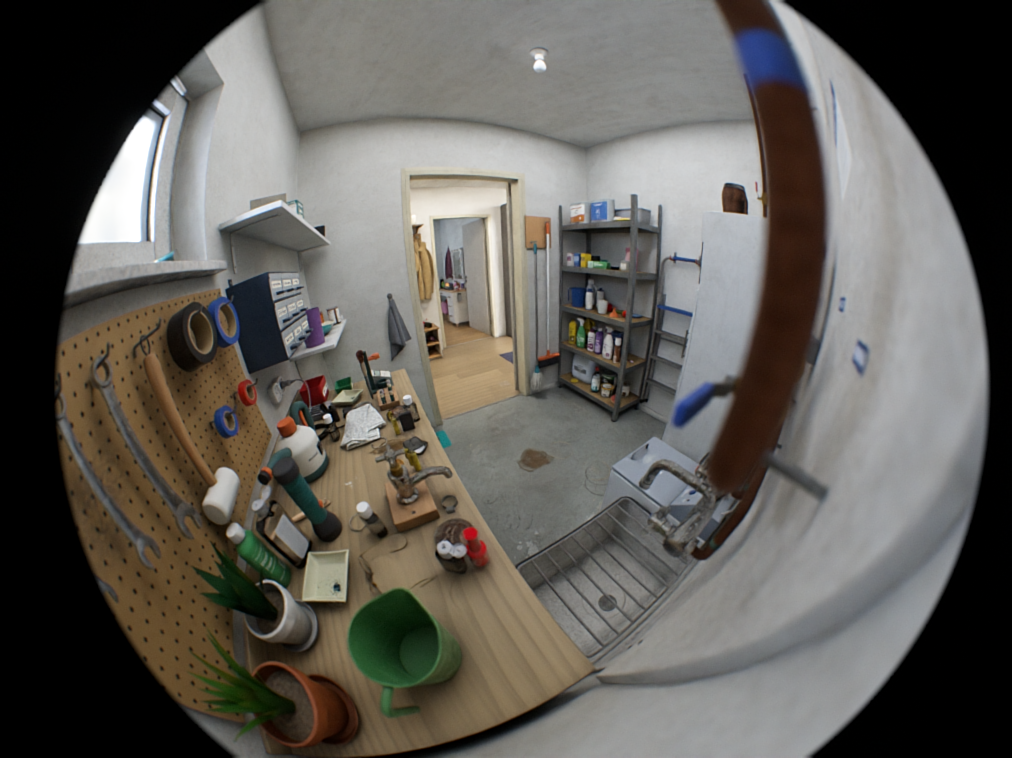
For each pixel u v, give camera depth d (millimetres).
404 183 1285
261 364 502
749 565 114
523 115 1215
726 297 912
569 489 1571
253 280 410
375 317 1591
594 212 1708
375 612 207
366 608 197
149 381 99
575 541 646
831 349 156
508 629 277
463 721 142
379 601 211
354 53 298
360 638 172
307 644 183
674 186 1329
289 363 834
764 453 62
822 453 93
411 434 702
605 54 495
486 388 2793
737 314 891
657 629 208
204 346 237
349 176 1070
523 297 2155
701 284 1001
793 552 63
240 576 149
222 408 276
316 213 1070
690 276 1539
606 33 343
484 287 4118
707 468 88
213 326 251
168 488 99
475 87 828
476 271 4193
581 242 2225
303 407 581
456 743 149
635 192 1618
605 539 845
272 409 602
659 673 90
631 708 77
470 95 909
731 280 863
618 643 384
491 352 3756
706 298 1003
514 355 2530
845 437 65
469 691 186
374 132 986
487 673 213
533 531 1312
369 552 376
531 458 1839
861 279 70
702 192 1182
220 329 285
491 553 398
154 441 105
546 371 2641
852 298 94
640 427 2089
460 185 2945
